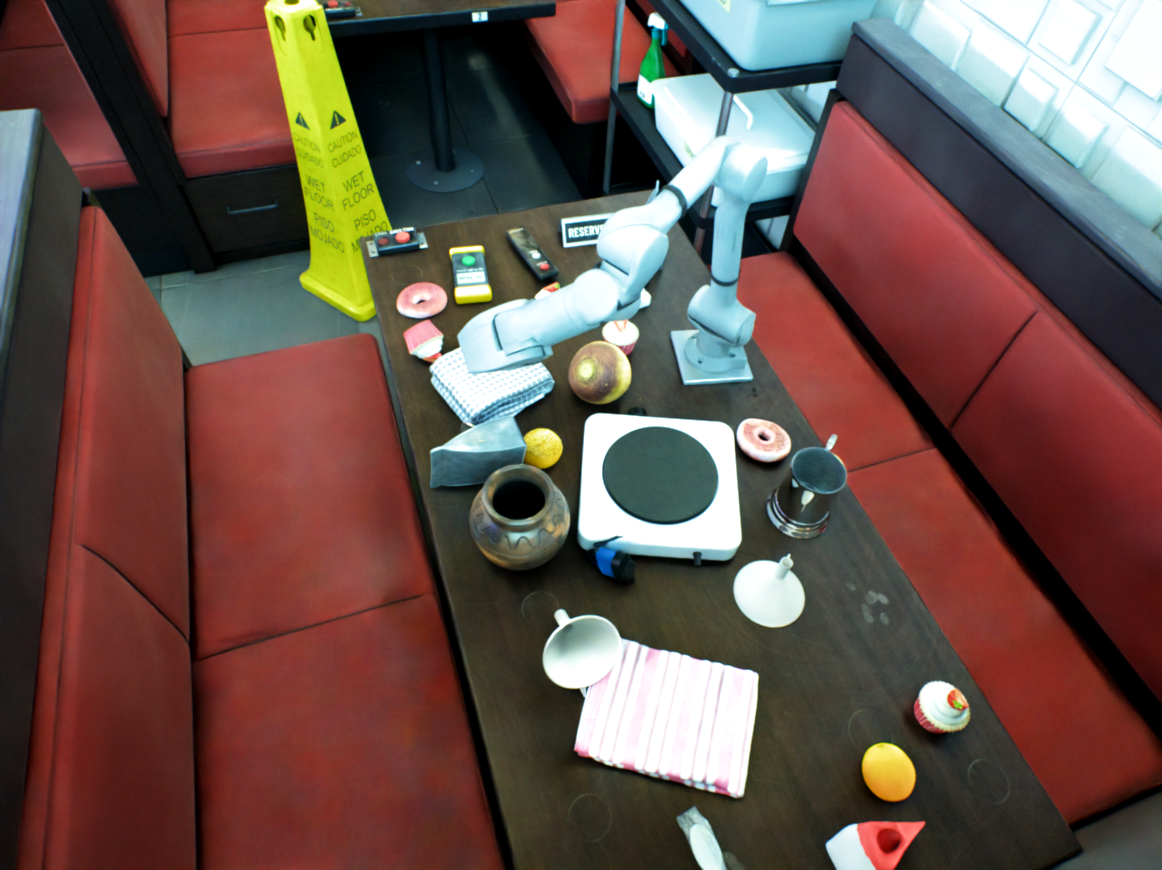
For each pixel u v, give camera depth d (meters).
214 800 1.165
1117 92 1.365
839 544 1.191
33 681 0.810
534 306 0.976
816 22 1.680
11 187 1.094
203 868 1.112
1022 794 0.976
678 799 0.947
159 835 0.929
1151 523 1.194
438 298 1.441
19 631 0.807
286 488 1.514
